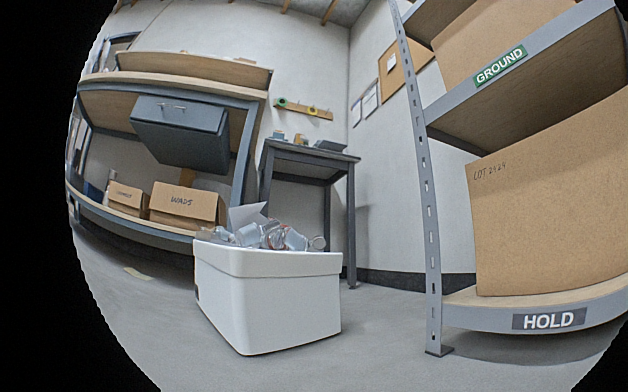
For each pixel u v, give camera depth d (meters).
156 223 0.534
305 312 0.395
